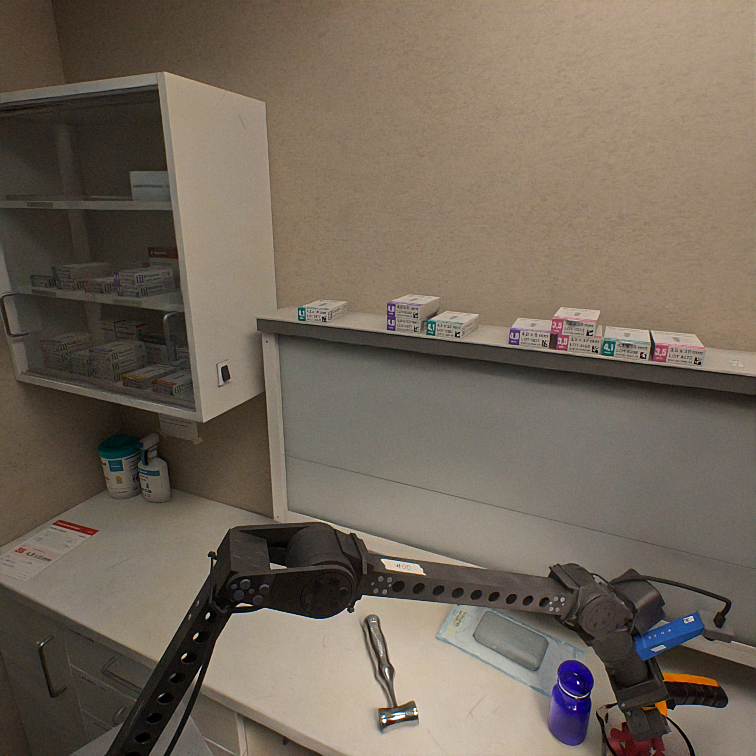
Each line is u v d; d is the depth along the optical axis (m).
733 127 0.765
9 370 1.265
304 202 1.104
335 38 0.974
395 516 1.107
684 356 0.760
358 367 1.035
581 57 0.819
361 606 1.118
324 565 0.505
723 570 0.849
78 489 1.488
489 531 1.018
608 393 0.844
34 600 1.131
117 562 1.248
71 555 1.271
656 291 0.871
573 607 0.667
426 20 0.899
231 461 1.439
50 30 1.240
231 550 0.503
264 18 1.022
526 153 0.893
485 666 0.974
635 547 0.901
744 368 0.748
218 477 1.482
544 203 0.905
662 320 0.880
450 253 1.002
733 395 0.769
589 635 0.713
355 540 0.564
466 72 0.896
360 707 0.892
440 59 0.907
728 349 0.851
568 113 0.849
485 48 0.873
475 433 0.968
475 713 0.883
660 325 0.883
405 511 1.092
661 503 0.860
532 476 0.945
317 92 1.020
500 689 0.928
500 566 1.031
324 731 0.851
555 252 0.920
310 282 1.157
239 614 1.093
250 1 1.024
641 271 0.872
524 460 0.942
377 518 1.130
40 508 1.389
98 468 1.540
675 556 0.876
